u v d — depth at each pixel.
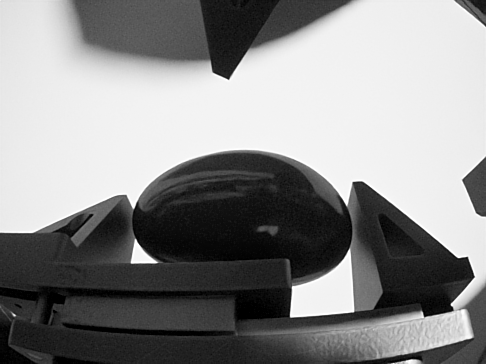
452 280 0.091
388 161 0.210
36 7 0.181
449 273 0.093
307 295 0.224
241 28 0.065
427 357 0.063
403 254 0.111
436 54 0.199
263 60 0.196
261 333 0.071
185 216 0.108
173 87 0.197
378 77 0.200
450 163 0.212
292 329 0.071
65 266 0.076
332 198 0.113
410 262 0.097
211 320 0.069
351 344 0.060
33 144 0.198
